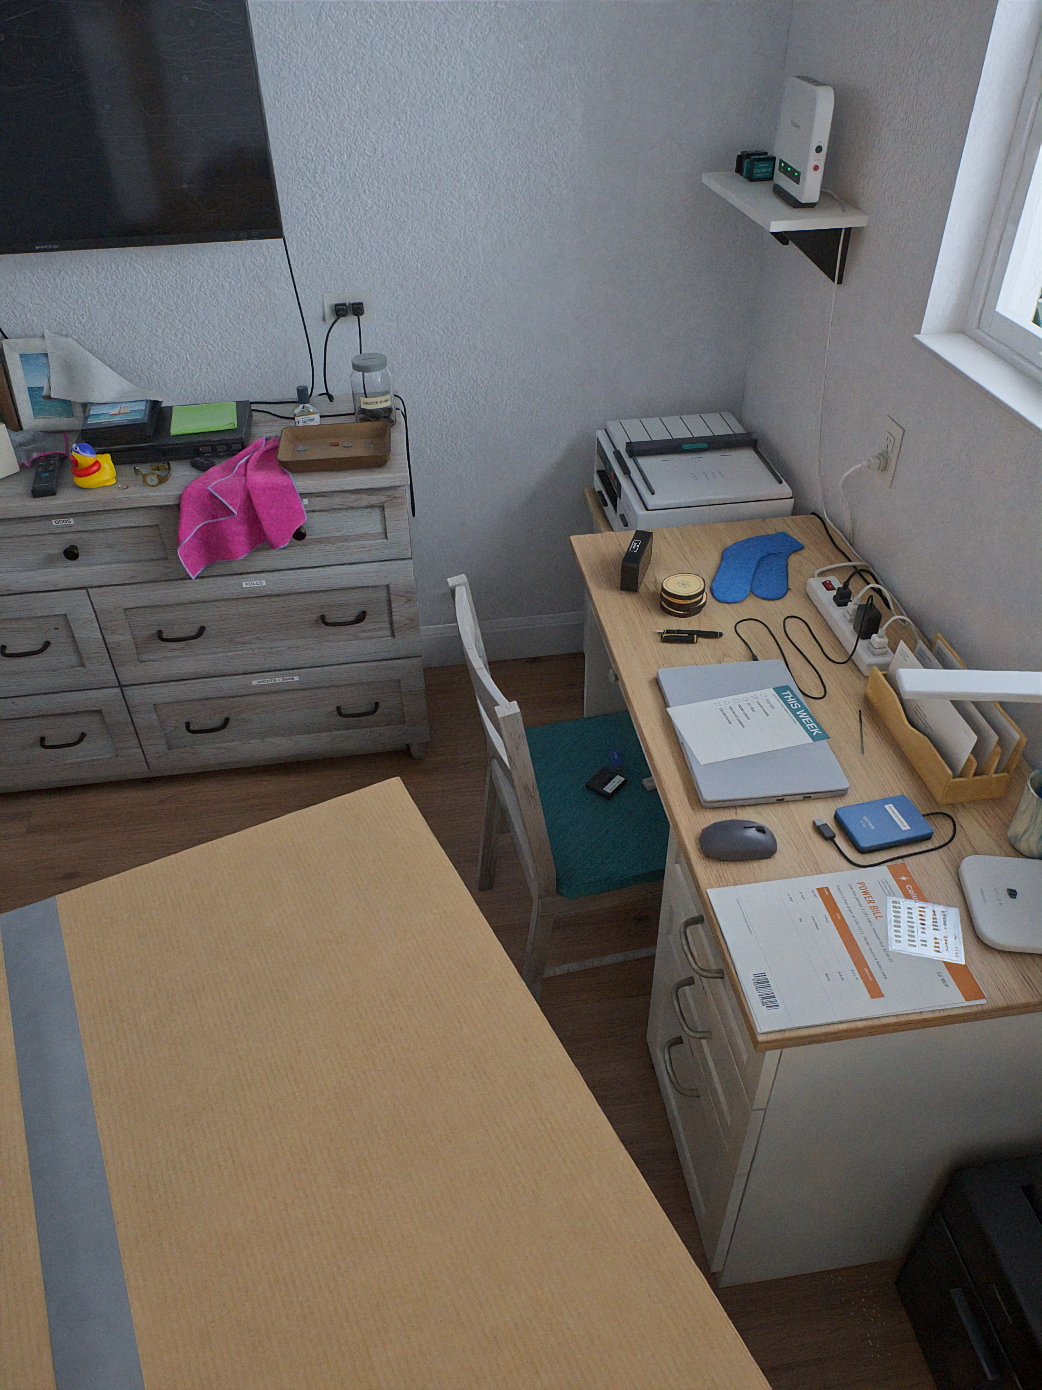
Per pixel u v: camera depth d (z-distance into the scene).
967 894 1.281
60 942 1.060
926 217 1.641
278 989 1.009
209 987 1.012
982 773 1.420
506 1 1.980
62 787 2.588
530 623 2.923
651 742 1.548
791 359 2.245
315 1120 0.898
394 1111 0.904
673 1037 1.700
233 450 2.127
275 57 1.984
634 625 1.801
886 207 1.765
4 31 1.813
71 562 2.114
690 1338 0.756
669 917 1.608
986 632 1.594
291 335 2.324
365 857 1.147
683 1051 1.636
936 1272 1.451
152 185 1.999
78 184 1.980
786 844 1.375
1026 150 1.501
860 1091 1.268
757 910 1.282
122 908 1.095
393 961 1.033
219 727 2.402
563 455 2.613
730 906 1.288
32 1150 0.881
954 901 1.290
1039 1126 1.408
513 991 1.001
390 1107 0.907
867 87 1.787
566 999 2.053
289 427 2.173
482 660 1.869
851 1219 1.520
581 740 2.017
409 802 1.217
